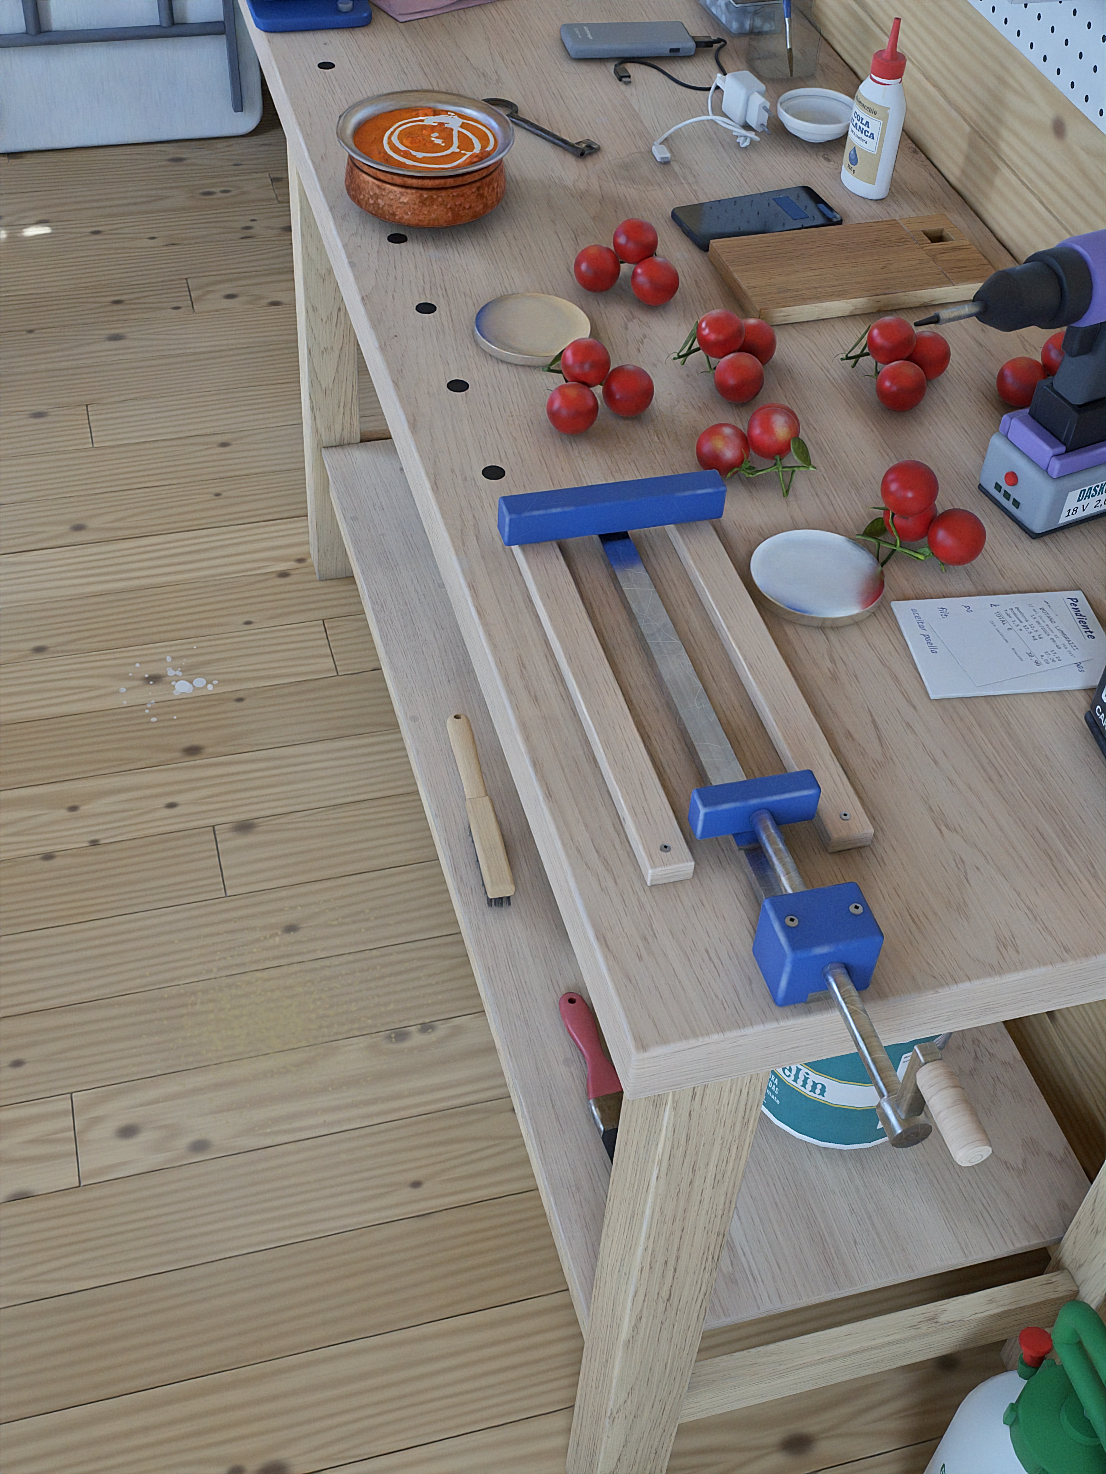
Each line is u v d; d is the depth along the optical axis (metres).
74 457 2.754
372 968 2.086
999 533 1.328
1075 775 1.150
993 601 1.264
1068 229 1.545
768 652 1.194
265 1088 1.961
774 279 1.533
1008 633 1.239
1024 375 1.419
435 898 2.167
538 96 1.800
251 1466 1.665
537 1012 1.758
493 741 2.023
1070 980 1.051
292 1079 1.971
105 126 3.430
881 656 1.221
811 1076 1.601
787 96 1.773
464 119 1.629
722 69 1.863
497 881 1.818
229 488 2.721
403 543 2.267
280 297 3.116
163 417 2.842
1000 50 1.598
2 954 2.070
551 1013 1.758
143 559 2.590
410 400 1.406
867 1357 1.565
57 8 3.277
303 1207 1.860
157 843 2.204
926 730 1.172
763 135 1.768
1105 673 1.142
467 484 1.333
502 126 1.603
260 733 2.351
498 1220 1.862
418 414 1.393
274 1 1.893
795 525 1.320
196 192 3.362
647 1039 0.983
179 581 2.560
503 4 1.956
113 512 2.663
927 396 1.453
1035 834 1.110
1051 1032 1.798
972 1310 1.574
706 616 1.241
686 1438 1.708
